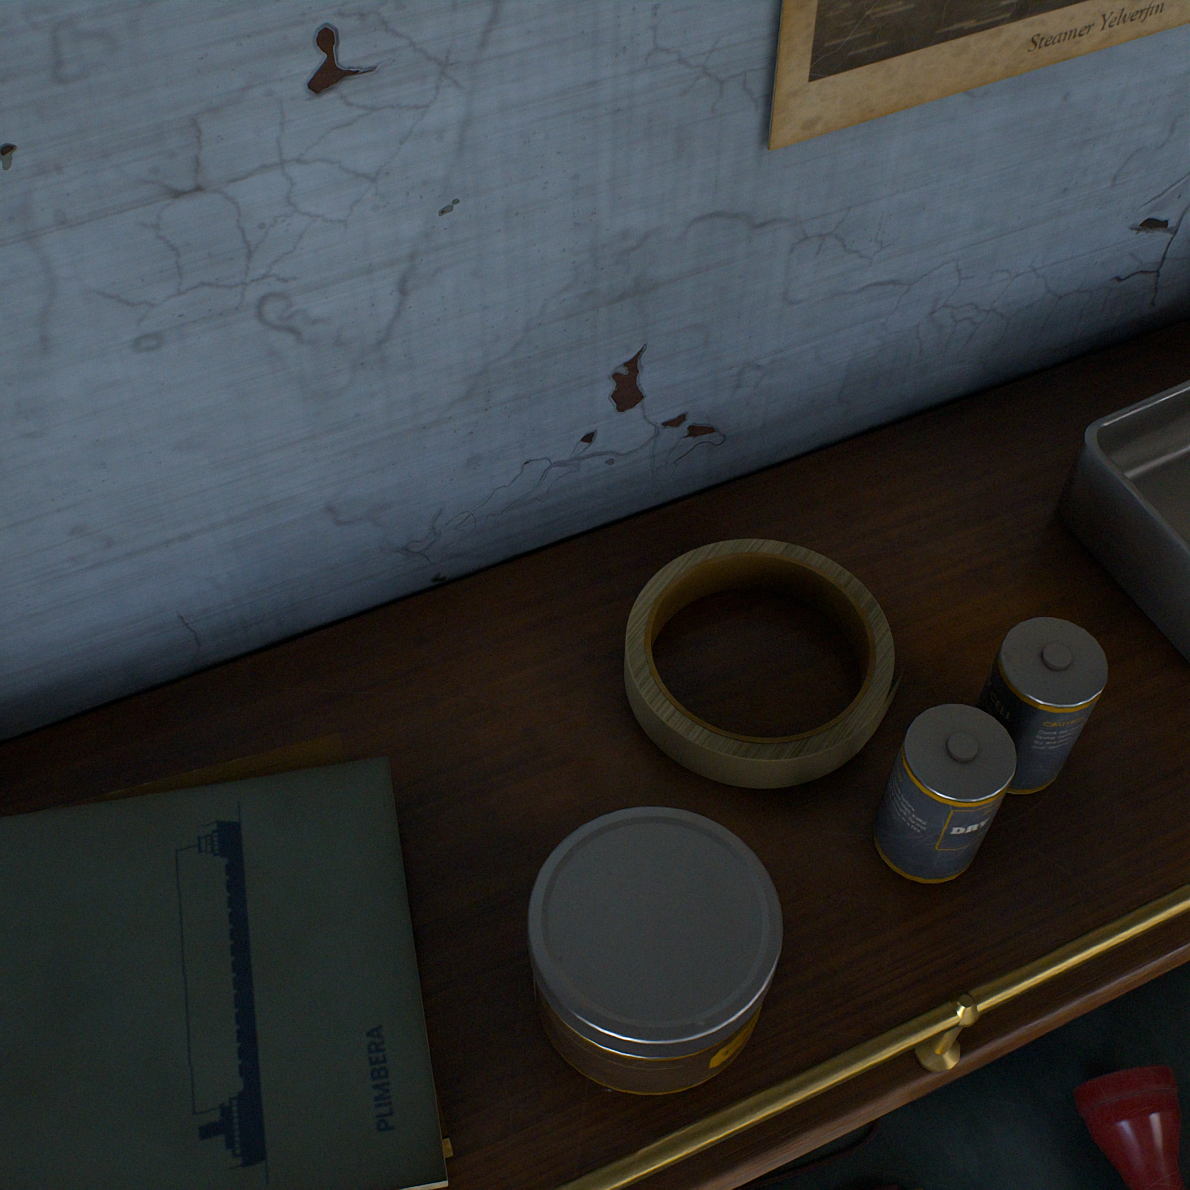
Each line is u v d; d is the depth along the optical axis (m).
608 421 0.530
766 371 0.548
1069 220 0.558
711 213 0.473
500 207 0.434
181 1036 0.429
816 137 0.468
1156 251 0.600
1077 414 0.610
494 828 0.497
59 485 0.440
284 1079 0.422
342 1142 0.412
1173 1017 1.038
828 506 0.579
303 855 0.463
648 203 0.458
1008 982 0.427
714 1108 0.443
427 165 0.411
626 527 0.572
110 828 0.468
